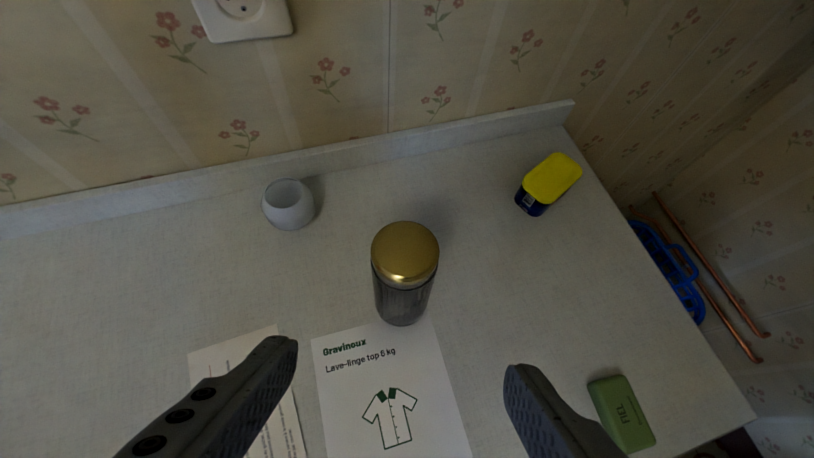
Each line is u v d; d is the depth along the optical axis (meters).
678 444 0.408
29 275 0.439
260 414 0.097
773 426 1.035
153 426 0.072
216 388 0.088
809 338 0.901
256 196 0.518
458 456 0.383
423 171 0.563
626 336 0.463
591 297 0.485
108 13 0.299
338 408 0.395
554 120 0.616
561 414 0.096
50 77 0.327
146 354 0.408
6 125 0.351
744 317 1.004
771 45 0.657
